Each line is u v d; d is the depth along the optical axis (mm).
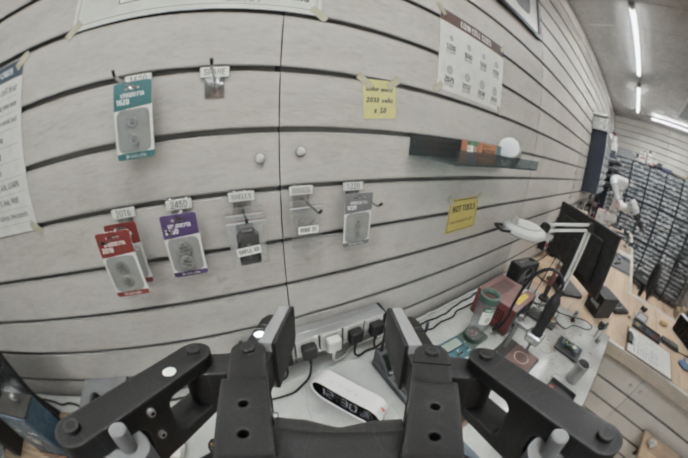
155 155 289
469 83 513
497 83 562
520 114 669
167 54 240
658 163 1534
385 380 533
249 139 352
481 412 61
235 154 350
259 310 474
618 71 1020
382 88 419
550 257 1250
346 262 535
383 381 539
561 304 827
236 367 62
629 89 1171
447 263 734
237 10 265
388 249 581
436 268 713
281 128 378
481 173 658
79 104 193
